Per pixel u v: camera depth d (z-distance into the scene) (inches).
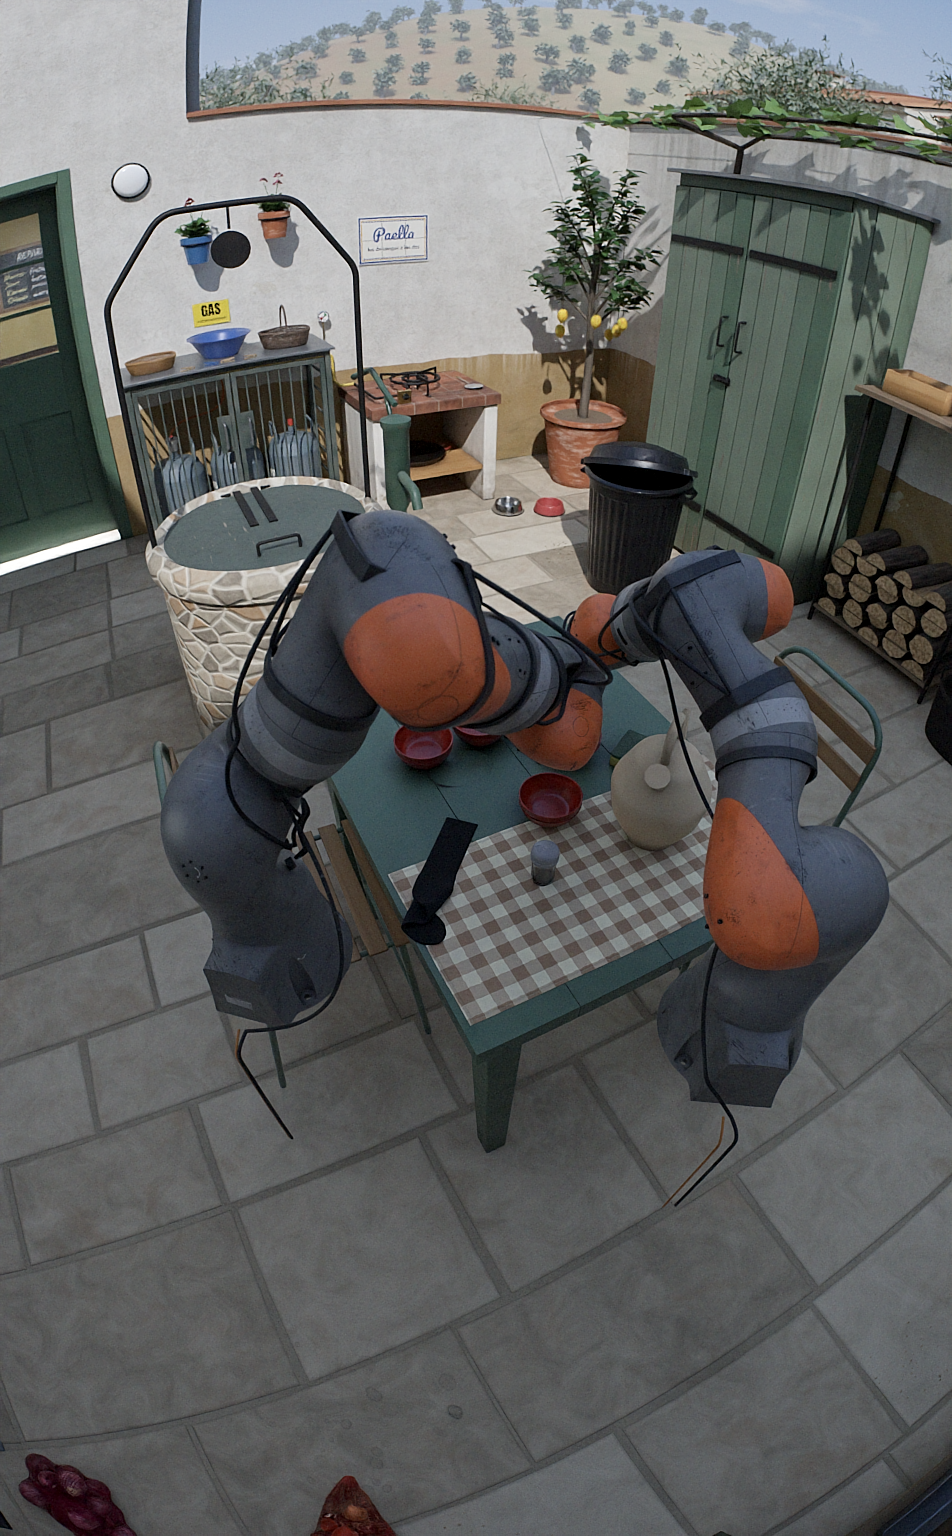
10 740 103.20
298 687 28.68
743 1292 54.67
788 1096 69.04
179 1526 34.66
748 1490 40.50
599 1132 66.48
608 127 138.09
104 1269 52.44
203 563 88.00
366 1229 58.59
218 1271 54.18
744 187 100.35
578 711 38.69
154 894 84.36
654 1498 40.75
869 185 98.65
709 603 36.10
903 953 81.82
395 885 51.38
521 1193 61.88
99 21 74.91
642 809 49.91
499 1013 44.52
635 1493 41.22
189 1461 40.29
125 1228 55.74
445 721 26.74
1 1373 41.88
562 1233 59.16
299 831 35.52
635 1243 58.45
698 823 52.07
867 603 125.28
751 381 117.49
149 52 86.39
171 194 110.67
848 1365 48.52
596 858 53.86
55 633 125.13
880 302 99.01
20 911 80.61
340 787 58.14
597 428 162.27
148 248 116.03
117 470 142.55
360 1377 48.60
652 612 37.99
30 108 82.44
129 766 100.43
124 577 140.29
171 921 81.90
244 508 99.65
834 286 94.41
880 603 119.79
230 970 39.04
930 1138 64.63
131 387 119.57
